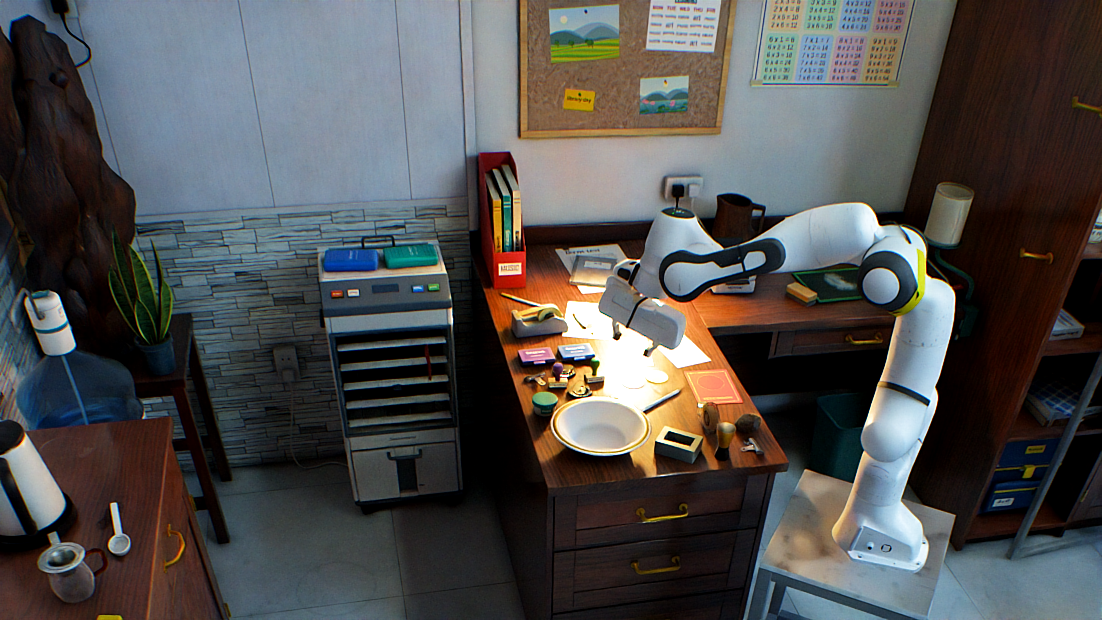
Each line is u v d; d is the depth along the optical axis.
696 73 2.792
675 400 2.476
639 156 2.943
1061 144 2.497
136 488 2.031
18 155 2.280
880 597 2.092
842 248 1.766
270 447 3.347
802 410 3.833
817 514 2.279
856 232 1.739
